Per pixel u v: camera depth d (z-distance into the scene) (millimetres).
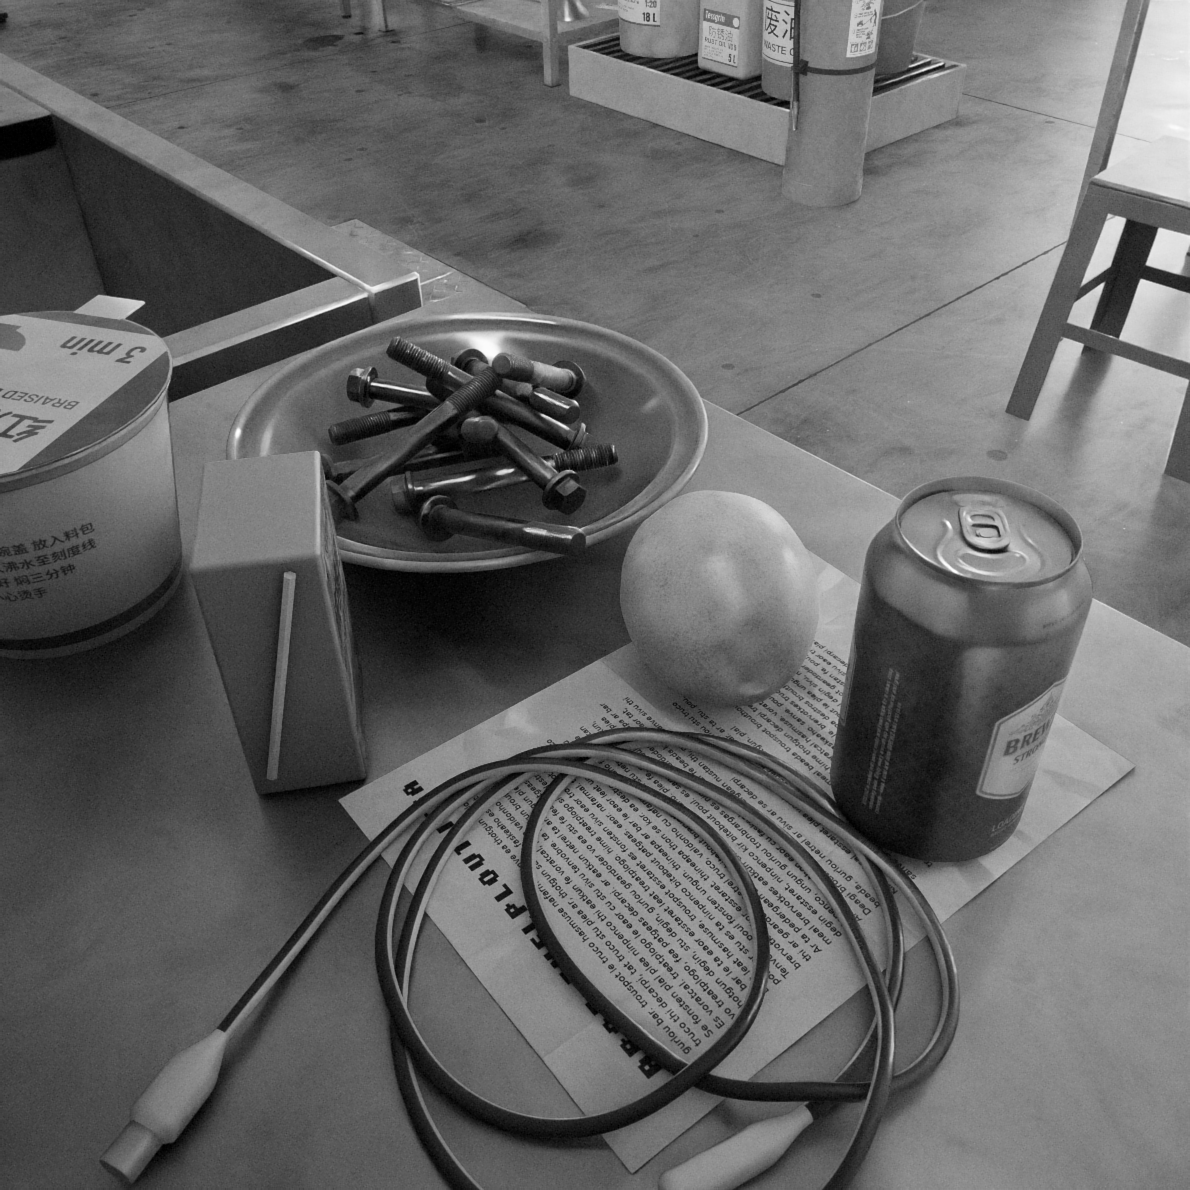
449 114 3659
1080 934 376
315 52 4215
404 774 432
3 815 421
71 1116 335
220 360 700
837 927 379
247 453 527
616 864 399
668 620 418
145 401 448
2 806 424
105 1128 332
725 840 406
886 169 3240
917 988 362
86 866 403
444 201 3107
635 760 426
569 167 3287
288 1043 351
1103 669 470
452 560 464
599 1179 319
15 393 455
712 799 419
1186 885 390
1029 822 411
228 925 384
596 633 492
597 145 3422
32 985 368
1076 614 332
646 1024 354
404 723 453
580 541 442
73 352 480
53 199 1076
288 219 841
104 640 490
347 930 381
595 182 3196
